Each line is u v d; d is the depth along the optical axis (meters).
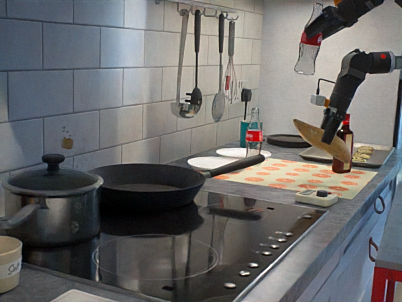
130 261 0.924
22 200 0.960
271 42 2.312
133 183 1.414
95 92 1.372
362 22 2.143
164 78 1.660
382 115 2.160
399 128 2.142
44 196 0.949
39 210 0.956
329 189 1.483
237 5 2.069
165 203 1.202
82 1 1.288
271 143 2.145
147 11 1.535
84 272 0.872
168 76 1.680
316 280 1.188
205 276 0.876
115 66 1.433
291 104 2.313
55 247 0.971
